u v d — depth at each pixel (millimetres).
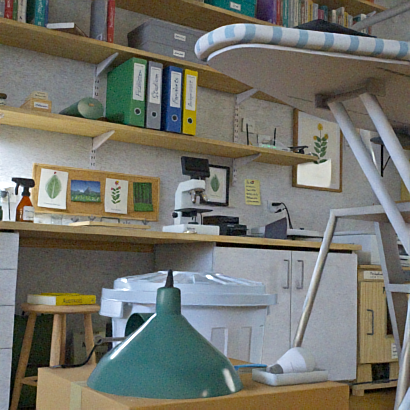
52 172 2920
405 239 965
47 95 2700
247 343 1647
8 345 2208
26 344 2381
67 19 3028
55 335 2290
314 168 3788
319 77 839
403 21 4357
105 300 1687
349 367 3072
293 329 2901
